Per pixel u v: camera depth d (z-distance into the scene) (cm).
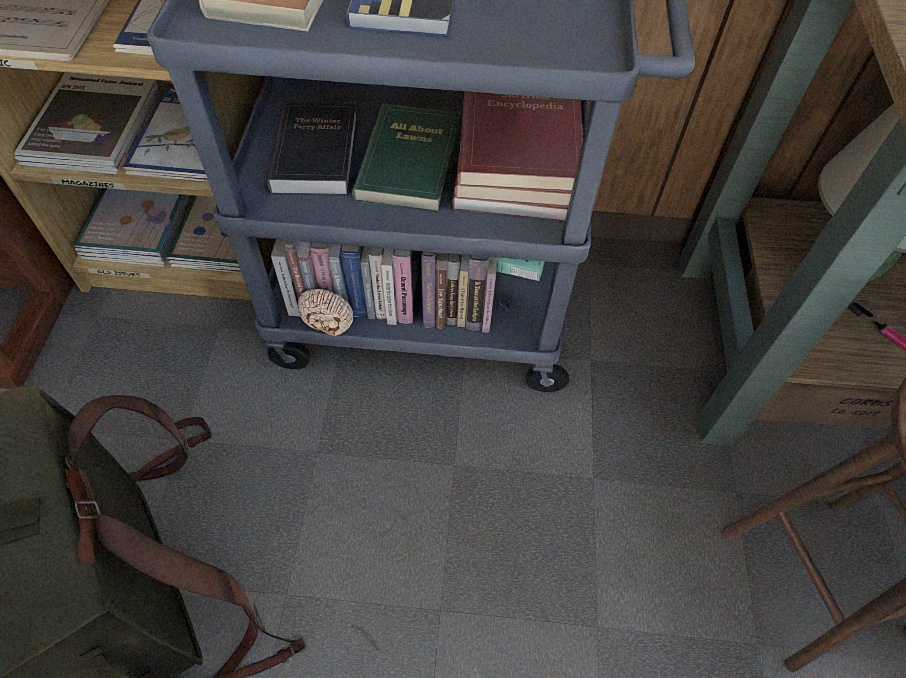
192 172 145.1
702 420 159.3
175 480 152.2
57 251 166.6
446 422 160.9
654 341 174.2
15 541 96.9
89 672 105.2
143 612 108.8
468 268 139.5
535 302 159.2
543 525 147.9
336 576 141.5
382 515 148.6
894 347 144.5
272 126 139.9
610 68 96.8
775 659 134.4
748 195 160.4
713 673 132.8
